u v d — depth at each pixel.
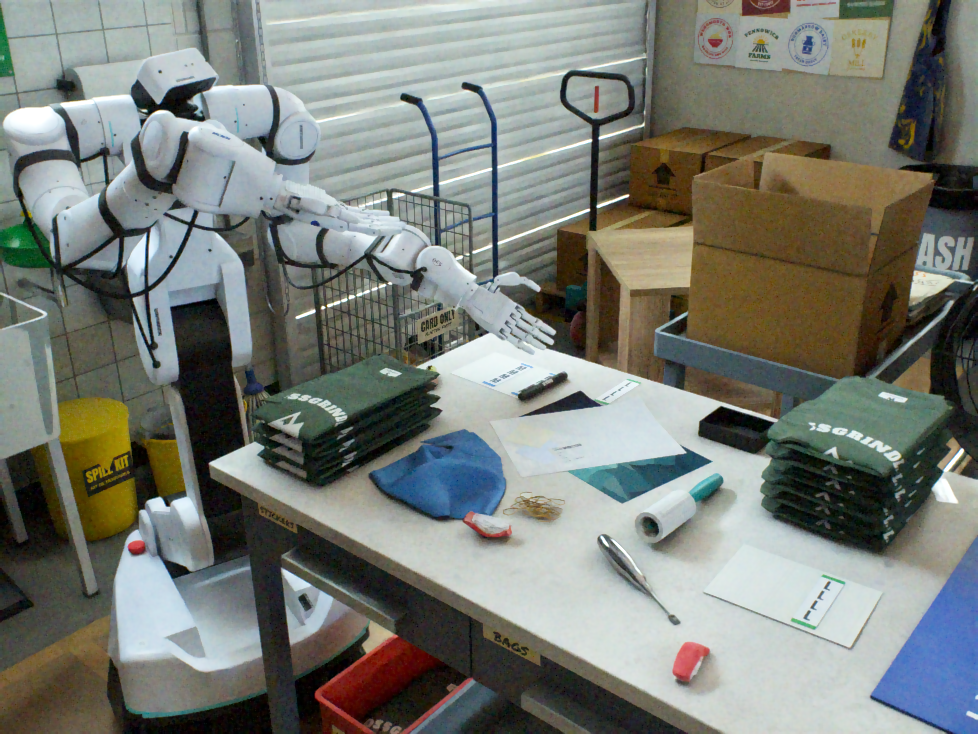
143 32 3.107
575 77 4.806
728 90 5.174
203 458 2.033
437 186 3.797
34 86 2.892
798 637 1.271
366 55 3.779
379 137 3.919
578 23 4.738
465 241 4.479
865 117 4.766
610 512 1.545
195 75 1.732
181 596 2.338
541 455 1.709
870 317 2.107
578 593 1.360
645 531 1.462
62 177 1.599
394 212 4.082
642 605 1.334
